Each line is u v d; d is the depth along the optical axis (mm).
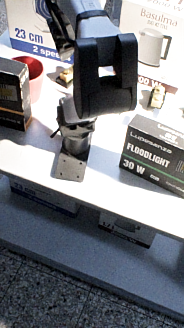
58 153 929
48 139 955
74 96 611
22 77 837
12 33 1125
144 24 959
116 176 895
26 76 858
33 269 1531
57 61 1148
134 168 883
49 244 1344
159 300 1242
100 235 1375
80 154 906
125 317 1434
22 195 1453
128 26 984
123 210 839
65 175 876
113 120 1007
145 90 1087
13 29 1113
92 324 1412
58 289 1486
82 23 571
